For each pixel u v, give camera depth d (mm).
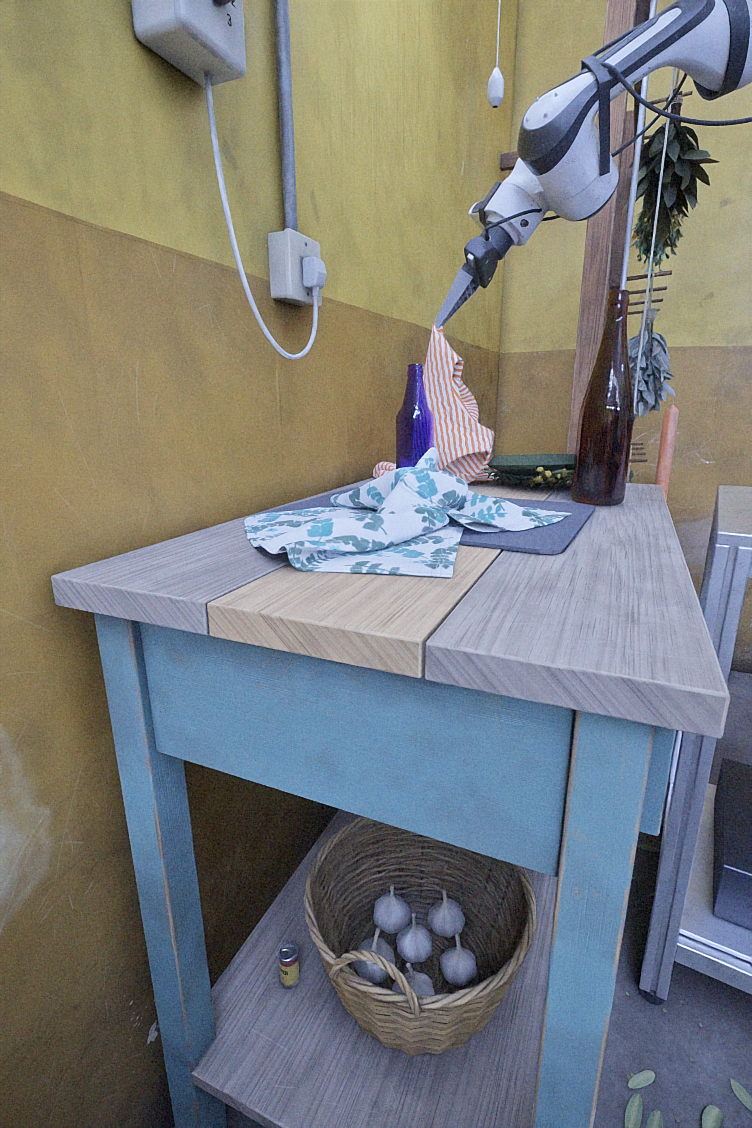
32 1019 537
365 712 424
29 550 482
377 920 804
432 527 591
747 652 1976
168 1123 748
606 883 368
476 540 582
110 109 507
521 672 332
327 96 827
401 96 1057
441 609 406
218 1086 637
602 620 386
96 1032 613
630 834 352
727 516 779
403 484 626
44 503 490
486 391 1925
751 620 1945
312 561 511
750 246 1684
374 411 1101
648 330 1169
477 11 1404
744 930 862
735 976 819
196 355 640
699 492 1907
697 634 362
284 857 963
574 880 377
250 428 746
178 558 537
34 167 451
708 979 942
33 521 483
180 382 622
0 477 453
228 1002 726
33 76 443
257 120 691
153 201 561
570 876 377
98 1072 622
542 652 337
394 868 862
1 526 458
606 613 398
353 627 374
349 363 983
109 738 585
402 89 1058
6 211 435
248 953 790
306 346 770
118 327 540
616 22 903
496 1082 640
